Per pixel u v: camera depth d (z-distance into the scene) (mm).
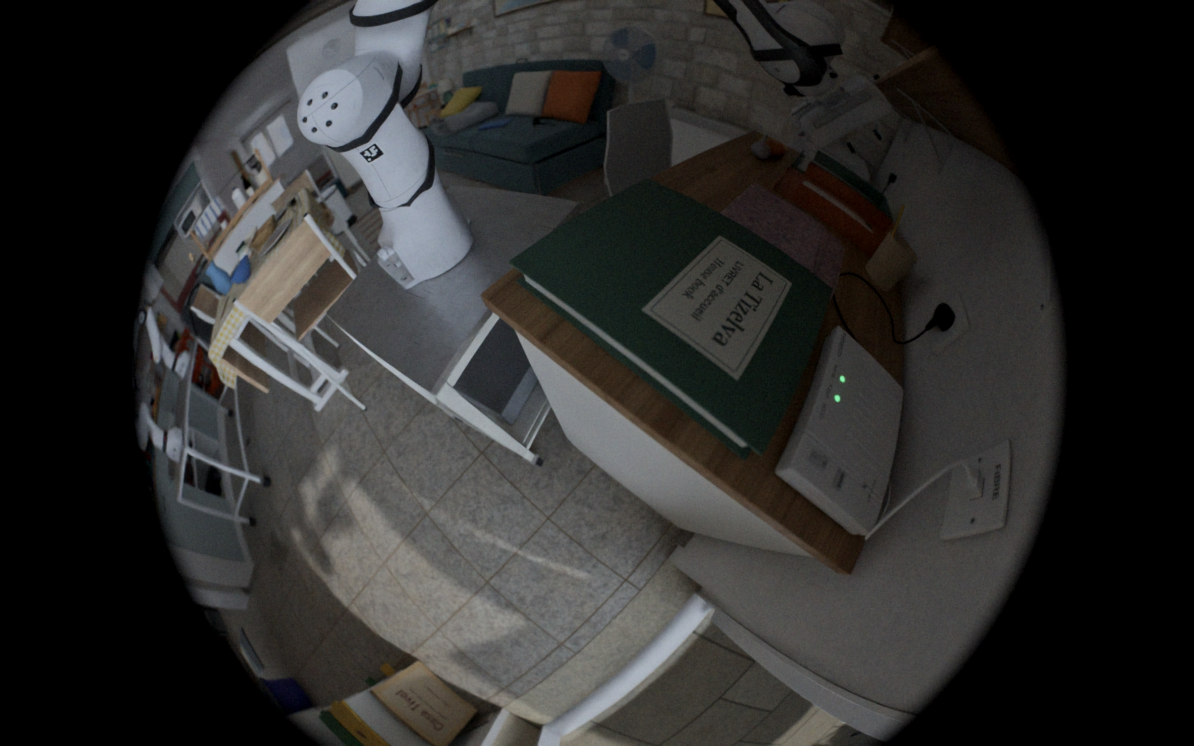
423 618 670
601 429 462
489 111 1512
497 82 1537
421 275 410
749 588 349
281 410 999
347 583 672
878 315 328
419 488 901
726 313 269
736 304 275
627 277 288
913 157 347
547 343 298
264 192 663
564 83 1213
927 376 227
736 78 879
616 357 287
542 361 396
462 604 720
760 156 533
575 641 681
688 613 714
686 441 253
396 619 645
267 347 1204
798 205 451
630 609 738
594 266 295
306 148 2688
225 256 579
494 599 741
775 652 284
